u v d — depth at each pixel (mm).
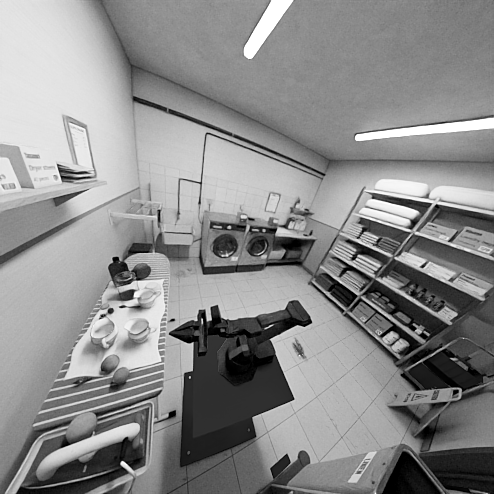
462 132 1021
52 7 474
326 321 2114
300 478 610
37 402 451
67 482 278
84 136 735
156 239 2406
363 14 565
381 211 1893
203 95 1673
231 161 2216
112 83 1000
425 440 1008
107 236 1064
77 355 498
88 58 702
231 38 864
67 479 272
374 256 2236
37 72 445
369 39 656
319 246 3186
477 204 1136
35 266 488
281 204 3028
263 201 2820
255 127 2082
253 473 772
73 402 393
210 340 699
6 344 377
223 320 470
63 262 629
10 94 373
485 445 718
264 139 2221
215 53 1016
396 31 585
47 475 248
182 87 1565
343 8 566
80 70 655
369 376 1472
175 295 1916
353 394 1285
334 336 1889
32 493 261
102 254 990
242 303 2073
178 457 771
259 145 2194
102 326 561
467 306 1352
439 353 1264
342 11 578
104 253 1019
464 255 1404
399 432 1054
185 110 1690
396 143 1542
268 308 2099
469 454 728
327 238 3007
